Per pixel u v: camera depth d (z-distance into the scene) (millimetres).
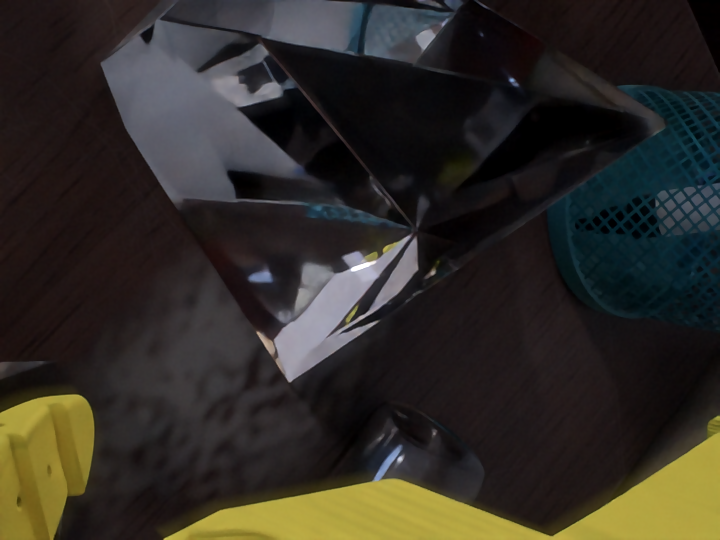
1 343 282
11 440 118
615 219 361
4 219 278
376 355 352
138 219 299
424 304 360
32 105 277
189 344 313
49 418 127
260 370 329
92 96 286
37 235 283
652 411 435
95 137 289
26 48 274
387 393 357
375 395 354
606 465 424
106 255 296
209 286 314
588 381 410
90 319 296
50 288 288
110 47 287
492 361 381
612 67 395
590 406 413
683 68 418
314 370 339
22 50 273
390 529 64
